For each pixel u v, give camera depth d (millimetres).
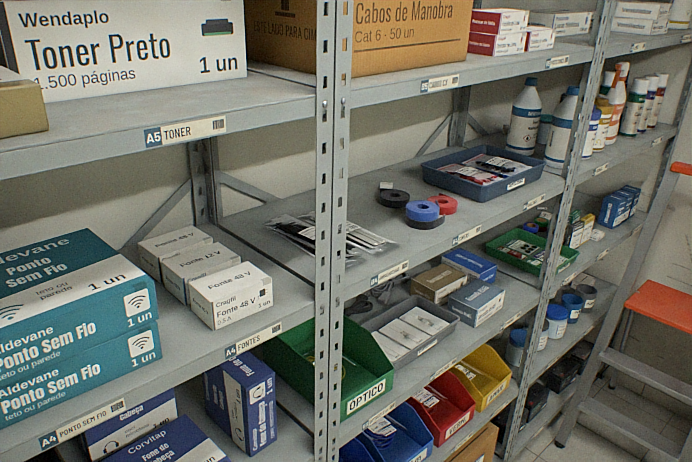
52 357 686
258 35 1006
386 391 1287
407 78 922
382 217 1274
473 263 1737
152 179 1117
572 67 2228
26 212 970
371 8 882
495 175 1512
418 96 1613
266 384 1068
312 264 1068
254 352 1410
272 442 1146
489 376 1908
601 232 2069
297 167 1380
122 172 1068
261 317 905
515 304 1643
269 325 893
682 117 2089
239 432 1111
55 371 697
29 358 664
